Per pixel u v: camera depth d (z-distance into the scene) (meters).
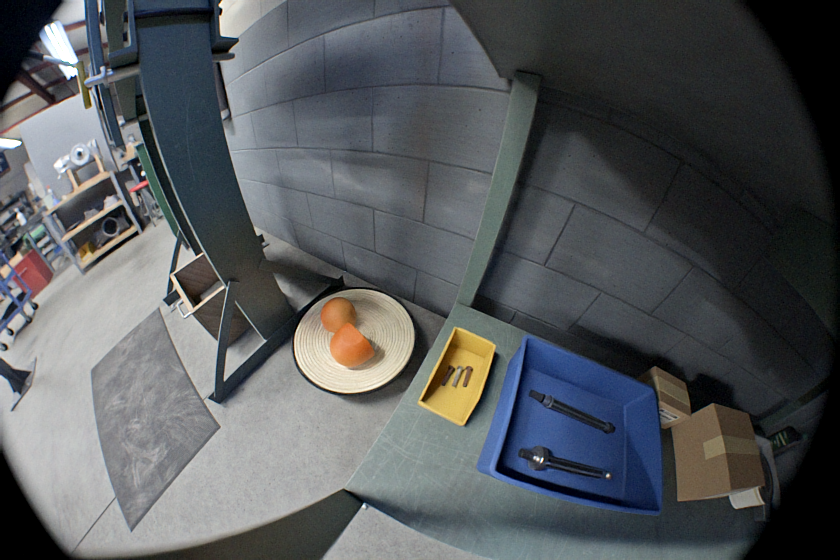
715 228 0.199
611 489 0.222
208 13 0.129
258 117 0.733
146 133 0.413
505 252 0.584
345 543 0.299
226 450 0.418
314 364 0.606
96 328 0.534
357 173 0.681
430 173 0.559
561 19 0.077
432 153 0.520
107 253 1.094
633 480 0.204
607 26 0.059
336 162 0.694
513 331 0.570
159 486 0.240
